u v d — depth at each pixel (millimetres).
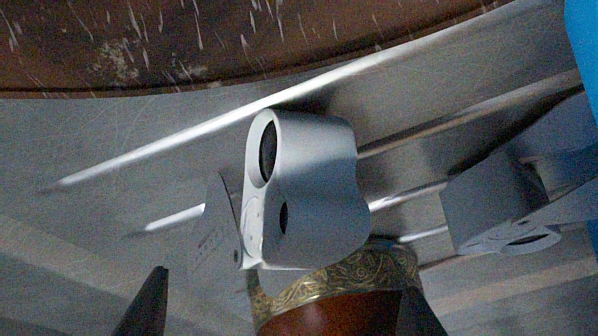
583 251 361
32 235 234
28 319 288
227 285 315
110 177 207
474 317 420
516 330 425
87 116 182
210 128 194
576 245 350
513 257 351
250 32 131
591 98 161
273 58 132
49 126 183
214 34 131
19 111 176
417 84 196
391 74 190
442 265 336
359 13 130
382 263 286
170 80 132
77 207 225
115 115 184
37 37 125
